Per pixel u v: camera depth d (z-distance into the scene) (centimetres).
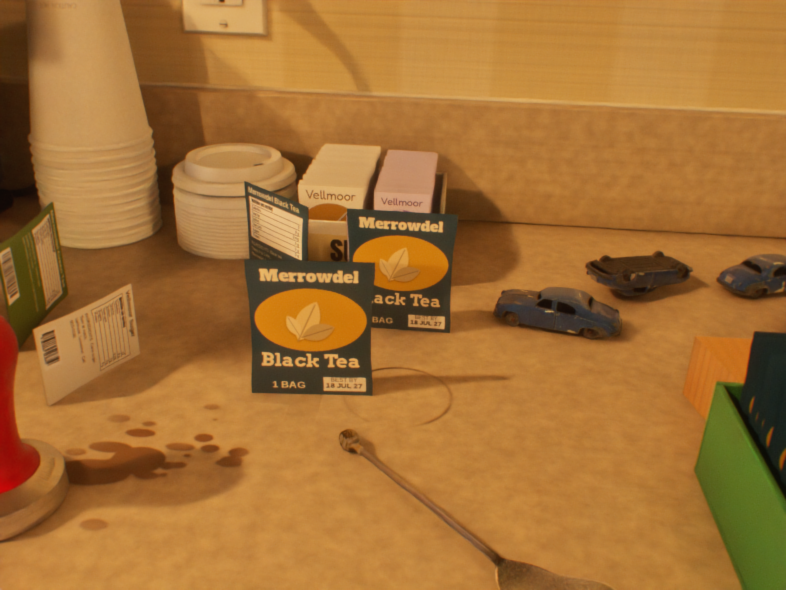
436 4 62.0
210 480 35.8
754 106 63.2
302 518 33.7
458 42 63.1
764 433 31.8
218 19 63.5
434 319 48.8
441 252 46.8
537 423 40.6
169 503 34.4
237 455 37.4
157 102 65.3
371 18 62.9
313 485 35.7
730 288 54.7
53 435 38.5
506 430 40.0
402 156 61.6
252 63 65.2
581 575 31.2
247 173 57.2
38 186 59.5
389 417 40.7
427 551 32.2
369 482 36.0
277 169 59.2
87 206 58.1
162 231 63.3
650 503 35.2
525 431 39.9
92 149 56.5
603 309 48.9
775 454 30.5
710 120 62.0
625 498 35.5
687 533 33.6
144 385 42.8
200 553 31.7
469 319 50.9
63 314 50.0
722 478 33.6
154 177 62.2
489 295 54.2
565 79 63.6
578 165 64.4
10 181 69.5
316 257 54.8
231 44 64.7
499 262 59.5
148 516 33.6
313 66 64.9
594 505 35.0
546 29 62.1
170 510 34.0
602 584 29.6
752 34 60.9
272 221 49.2
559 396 42.9
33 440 35.9
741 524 31.3
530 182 65.4
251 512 34.0
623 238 64.7
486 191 66.1
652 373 45.4
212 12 63.3
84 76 55.1
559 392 43.3
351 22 63.1
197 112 65.4
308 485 35.7
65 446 37.8
